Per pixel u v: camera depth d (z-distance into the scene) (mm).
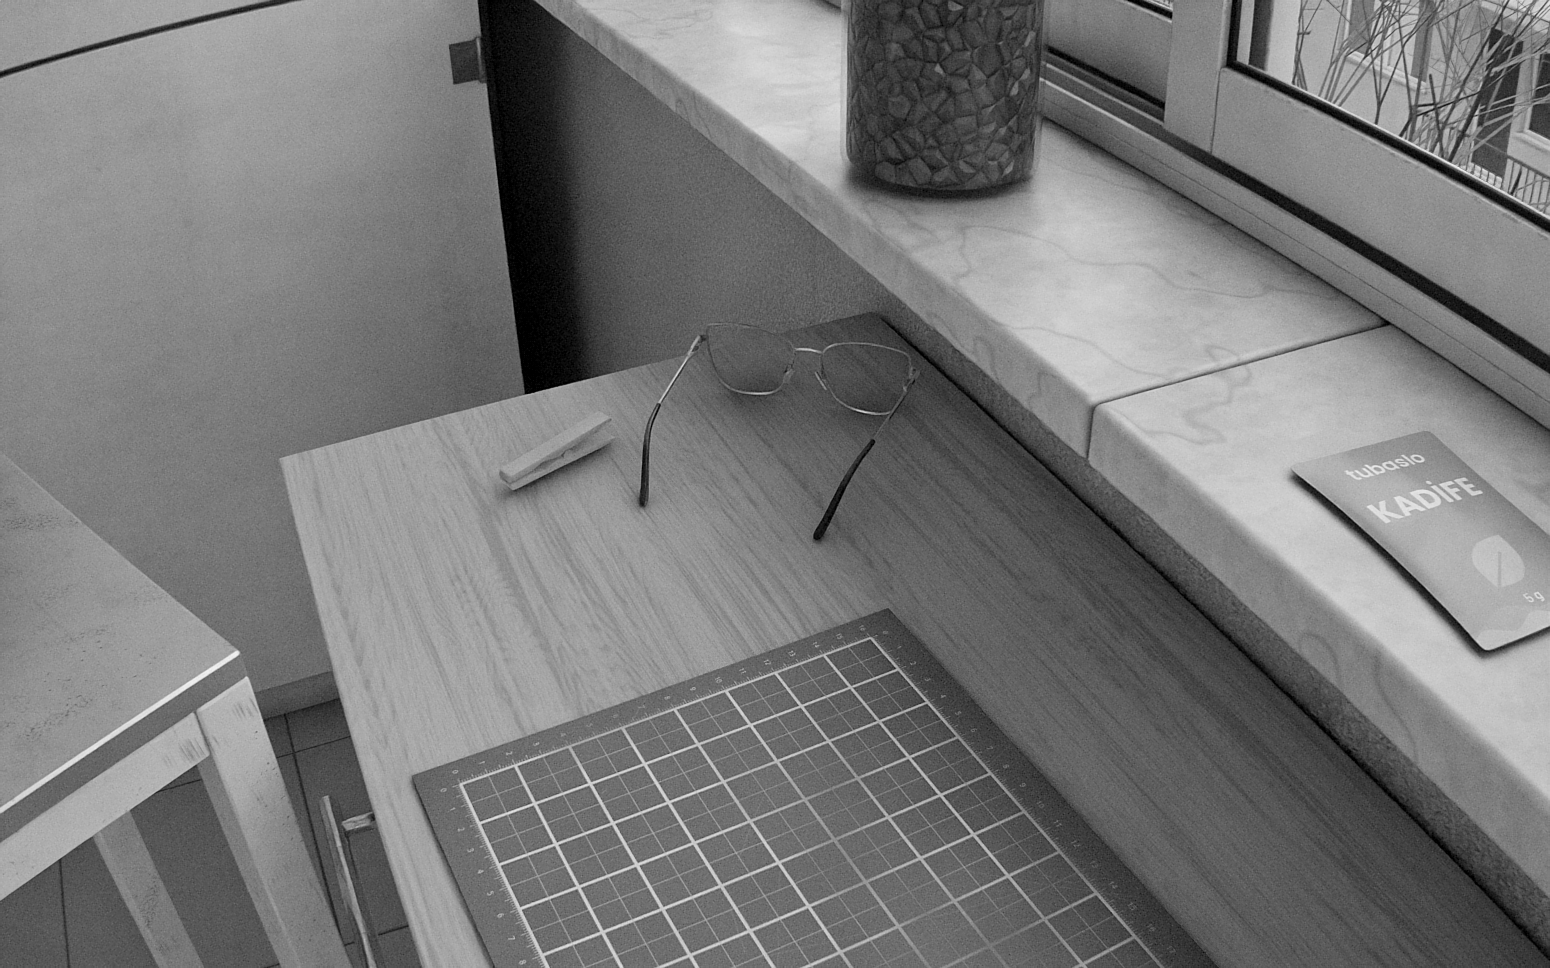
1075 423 566
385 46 1358
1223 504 492
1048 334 598
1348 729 596
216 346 1449
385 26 1347
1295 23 679
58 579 666
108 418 1434
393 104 1395
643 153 1341
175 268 1383
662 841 565
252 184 1374
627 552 730
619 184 1444
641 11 1044
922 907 533
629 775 596
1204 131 705
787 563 719
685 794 586
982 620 677
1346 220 625
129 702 590
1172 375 568
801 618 683
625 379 877
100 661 613
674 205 1294
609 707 631
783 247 1074
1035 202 716
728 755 605
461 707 637
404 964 1466
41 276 1320
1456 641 426
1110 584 696
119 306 1376
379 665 662
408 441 826
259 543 1595
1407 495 485
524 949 521
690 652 665
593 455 807
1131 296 626
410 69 1382
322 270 1457
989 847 557
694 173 1219
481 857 559
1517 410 541
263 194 1385
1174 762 594
